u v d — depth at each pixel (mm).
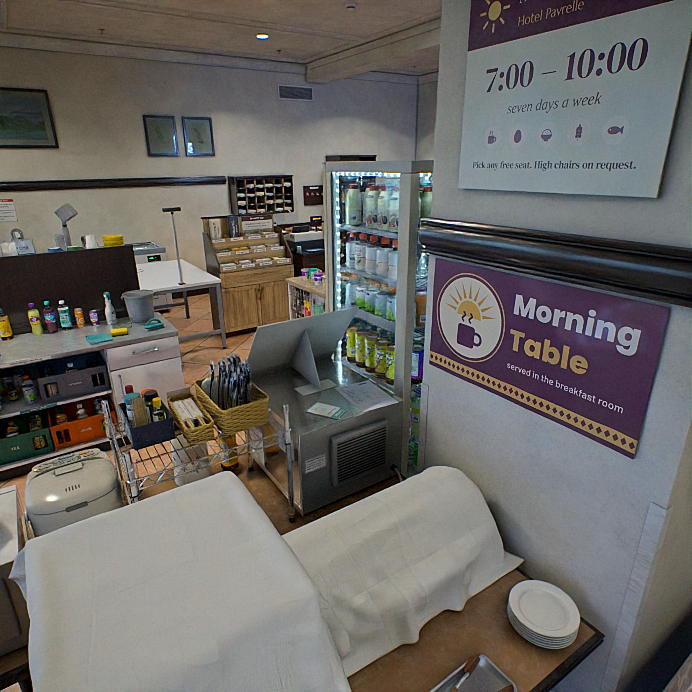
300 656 795
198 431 1418
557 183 1105
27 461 3059
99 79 5845
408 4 4457
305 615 813
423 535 1303
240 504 1052
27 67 5448
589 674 1345
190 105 6476
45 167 5810
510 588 1359
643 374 1047
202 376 4497
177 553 928
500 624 1254
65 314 3305
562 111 1061
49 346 3057
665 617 1350
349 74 6682
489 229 1289
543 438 1309
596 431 1168
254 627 776
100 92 5889
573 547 1301
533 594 1284
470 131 1278
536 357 1268
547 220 1165
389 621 1165
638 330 1038
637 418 1077
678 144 907
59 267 3319
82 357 3362
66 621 792
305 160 7609
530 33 1085
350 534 1259
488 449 1492
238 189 7156
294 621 802
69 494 1247
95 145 6022
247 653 762
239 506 1047
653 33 889
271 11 4609
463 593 1275
